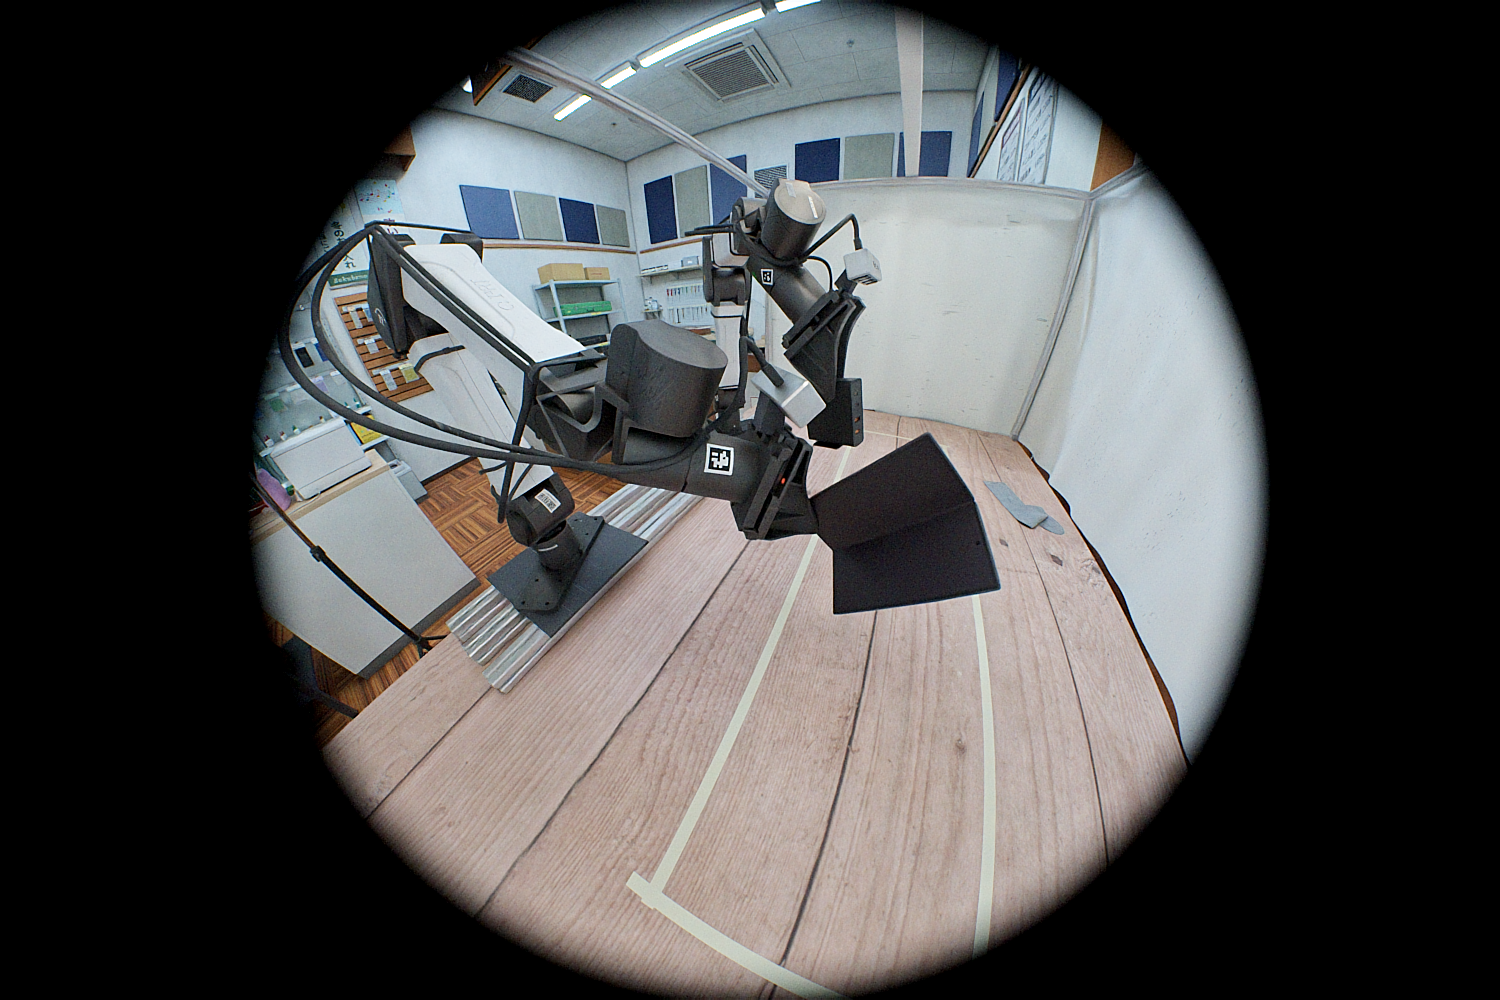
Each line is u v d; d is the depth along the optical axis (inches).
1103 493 17.31
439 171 63.89
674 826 7.75
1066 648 11.90
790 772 9.25
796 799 8.49
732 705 11.38
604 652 13.21
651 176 130.34
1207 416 9.42
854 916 5.51
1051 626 13.07
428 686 10.59
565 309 121.00
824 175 104.73
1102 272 18.68
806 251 10.54
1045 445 27.41
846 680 12.11
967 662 12.21
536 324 7.68
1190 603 8.92
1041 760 8.25
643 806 8.19
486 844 6.31
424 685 10.59
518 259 104.08
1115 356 17.01
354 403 66.65
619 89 71.76
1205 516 9.23
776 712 11.12
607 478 94.09
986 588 6.82
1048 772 7.84
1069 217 20.14
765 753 9.83
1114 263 16.71
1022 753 8.64
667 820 7.89
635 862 6.74
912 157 20.00
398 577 40.18
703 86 75.77
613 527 19.08
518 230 98.92
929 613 14.66
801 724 10.69
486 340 5.94
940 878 6.00
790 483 9.19
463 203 75.96
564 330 122.07
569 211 114.51
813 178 107.05
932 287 30.47
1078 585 15.01
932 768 8.87
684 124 101.12
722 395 27.45
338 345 58.20
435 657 11.89
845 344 13.98
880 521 10.26
